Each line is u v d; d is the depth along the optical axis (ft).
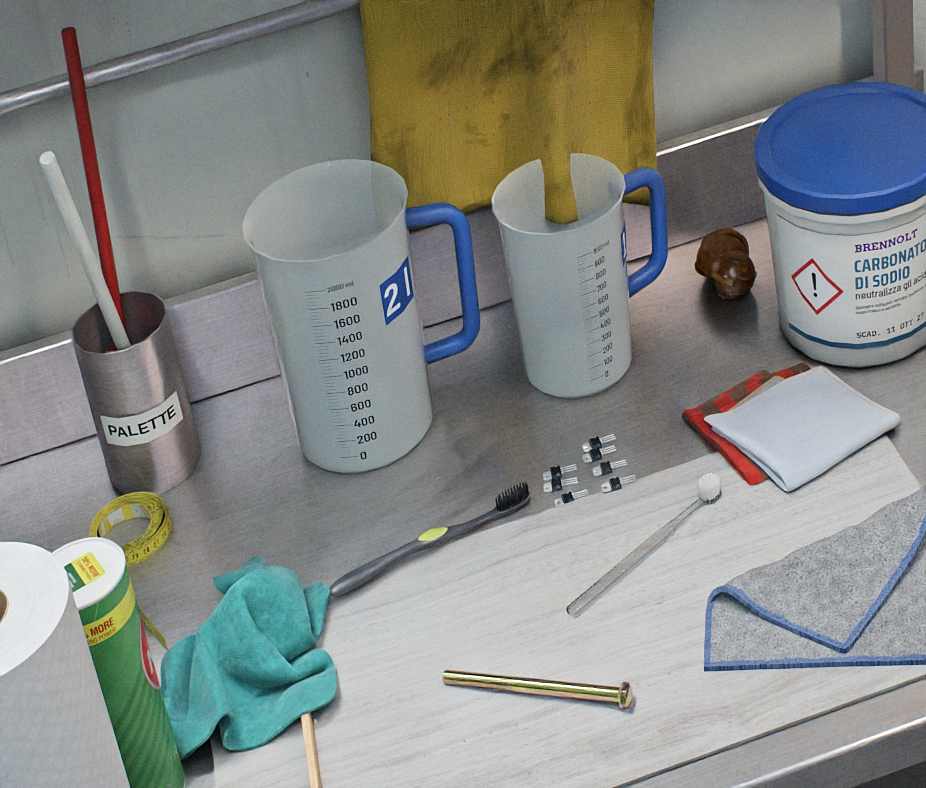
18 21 5.199
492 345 5.717
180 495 5.421
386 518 5.188
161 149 5.472
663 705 4.478
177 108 5.430
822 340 5.316
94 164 5.186
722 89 5.861
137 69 5.148
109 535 5.338
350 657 4.781
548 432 5.353
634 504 5.039
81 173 5.442
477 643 4.742
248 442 5.557
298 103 5.519
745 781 4.278
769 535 4.859
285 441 5.530
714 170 5.859
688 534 4.914
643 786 4.317
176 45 5.155
